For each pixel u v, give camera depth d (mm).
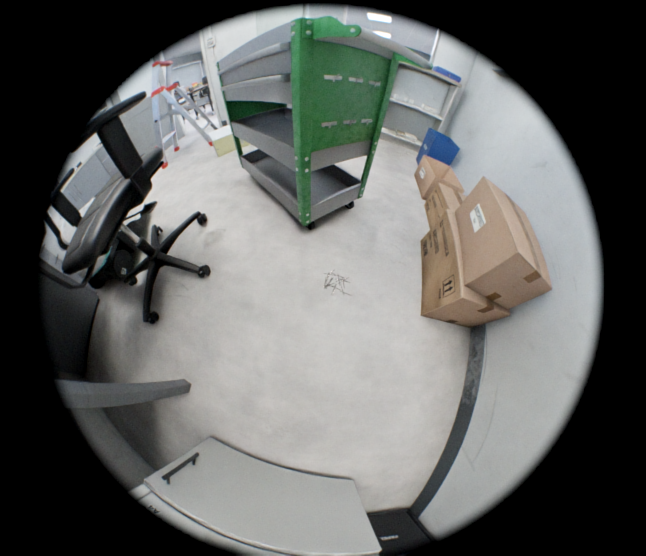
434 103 756
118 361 452
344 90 248
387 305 651
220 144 965
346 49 126
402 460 405
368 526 115
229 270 678
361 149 496
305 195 534
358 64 175
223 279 661
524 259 217
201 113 1004
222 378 519
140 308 580
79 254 127
